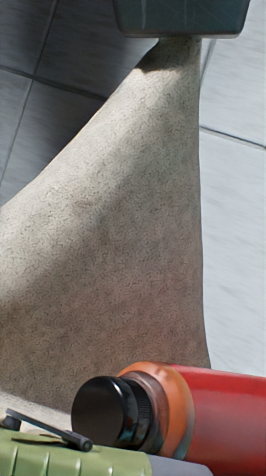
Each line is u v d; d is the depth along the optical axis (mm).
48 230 621
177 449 571
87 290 637
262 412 614
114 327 654
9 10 964
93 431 567
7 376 638
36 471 471
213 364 797
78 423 574
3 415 602
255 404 612
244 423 602
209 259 811
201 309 687
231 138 817
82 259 629
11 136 943
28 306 625
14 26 958
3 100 954
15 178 934
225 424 591
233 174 809
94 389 571
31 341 635
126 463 480
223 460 597
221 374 615
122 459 485
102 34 899
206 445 583
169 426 570
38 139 924
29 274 621
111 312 649
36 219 621
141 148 629
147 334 664
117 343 659
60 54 923
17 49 952
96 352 656
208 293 808
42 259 621
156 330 666
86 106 899
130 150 627
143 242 644
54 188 623
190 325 677
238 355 786
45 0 941
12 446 474
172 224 650
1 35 966
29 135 931
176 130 637
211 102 828
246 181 802
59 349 645
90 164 624
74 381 658
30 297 624
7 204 634
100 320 648
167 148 637
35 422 481
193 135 646
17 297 622
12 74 953
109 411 563
